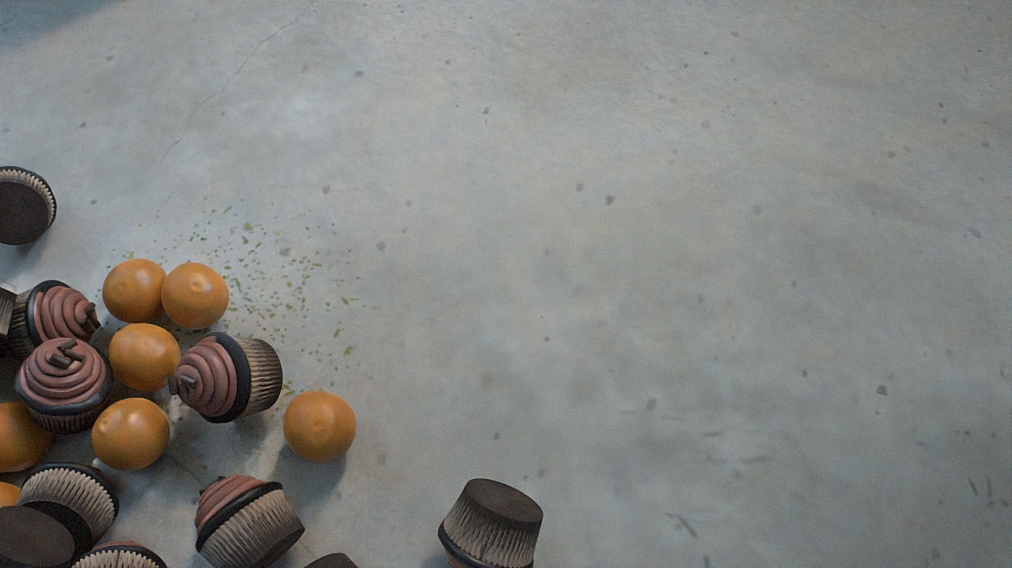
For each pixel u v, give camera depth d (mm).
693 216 576
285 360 518
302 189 589
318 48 665
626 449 487
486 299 542
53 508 408
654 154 605
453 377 512
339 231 570
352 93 638
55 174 600
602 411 500
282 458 485
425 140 613
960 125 624
